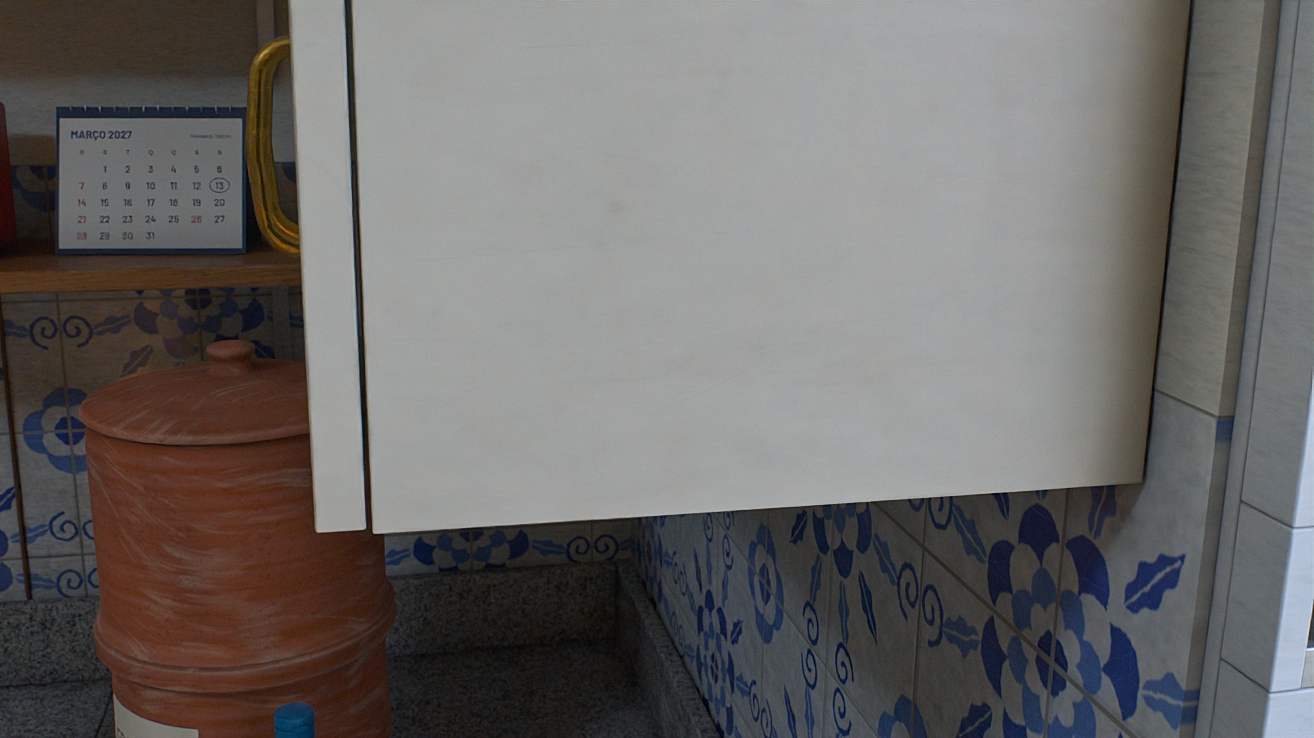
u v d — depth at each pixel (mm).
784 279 479
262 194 764
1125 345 516
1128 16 484
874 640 841
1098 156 495
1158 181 503
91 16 1377
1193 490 503
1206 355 492
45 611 1492
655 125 456
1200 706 513
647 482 486
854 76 467
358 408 458
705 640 1287
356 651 1131
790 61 461
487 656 1602
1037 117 486
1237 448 485
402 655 1600
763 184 469
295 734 1001
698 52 453
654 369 476
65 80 1386
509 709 1474
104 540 1086
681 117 457
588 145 452
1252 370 475
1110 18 483
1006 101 482
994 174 487
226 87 1423
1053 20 478
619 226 461
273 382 1114
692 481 490
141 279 1241
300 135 432
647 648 1462
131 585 1072
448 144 442
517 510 478
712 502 494
